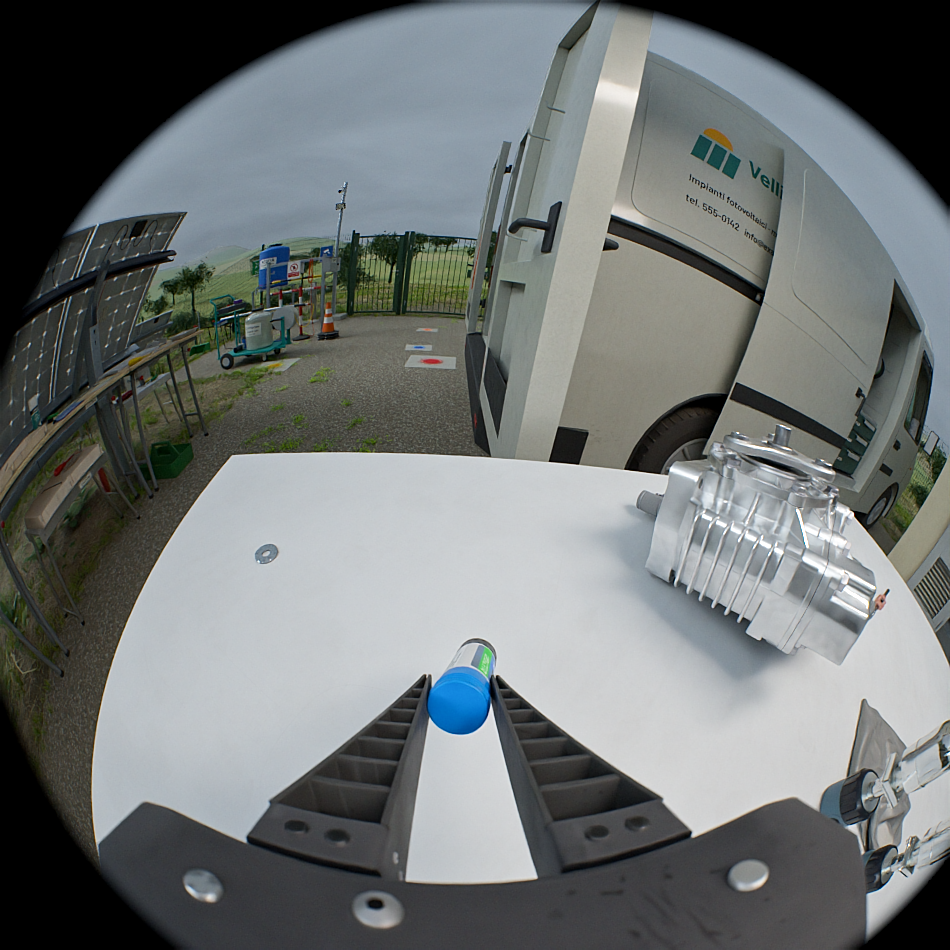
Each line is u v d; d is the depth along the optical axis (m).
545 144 0.562
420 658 0.276
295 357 3.215
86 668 0.435
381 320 5.485
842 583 0.191
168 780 0.113
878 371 1.442
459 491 0.463
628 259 0.843
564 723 0.253
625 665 0.303
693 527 0.288
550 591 0.359
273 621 0.264
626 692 0.281
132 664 0.165
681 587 0.396
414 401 2.449
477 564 0.370
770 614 0.247
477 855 0.161
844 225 0.505
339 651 0.262
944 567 1.208
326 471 0.448
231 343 4.045
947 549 1.174
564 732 0.089
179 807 0.101
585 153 0.275
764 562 0.238
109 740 0.094
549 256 0.444
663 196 0.669
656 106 0.375
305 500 0.395
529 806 0.059
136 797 0.076
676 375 1.170
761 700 0.281
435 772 0.205
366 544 0.361
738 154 0.471
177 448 1.437
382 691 0.246
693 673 0.303
